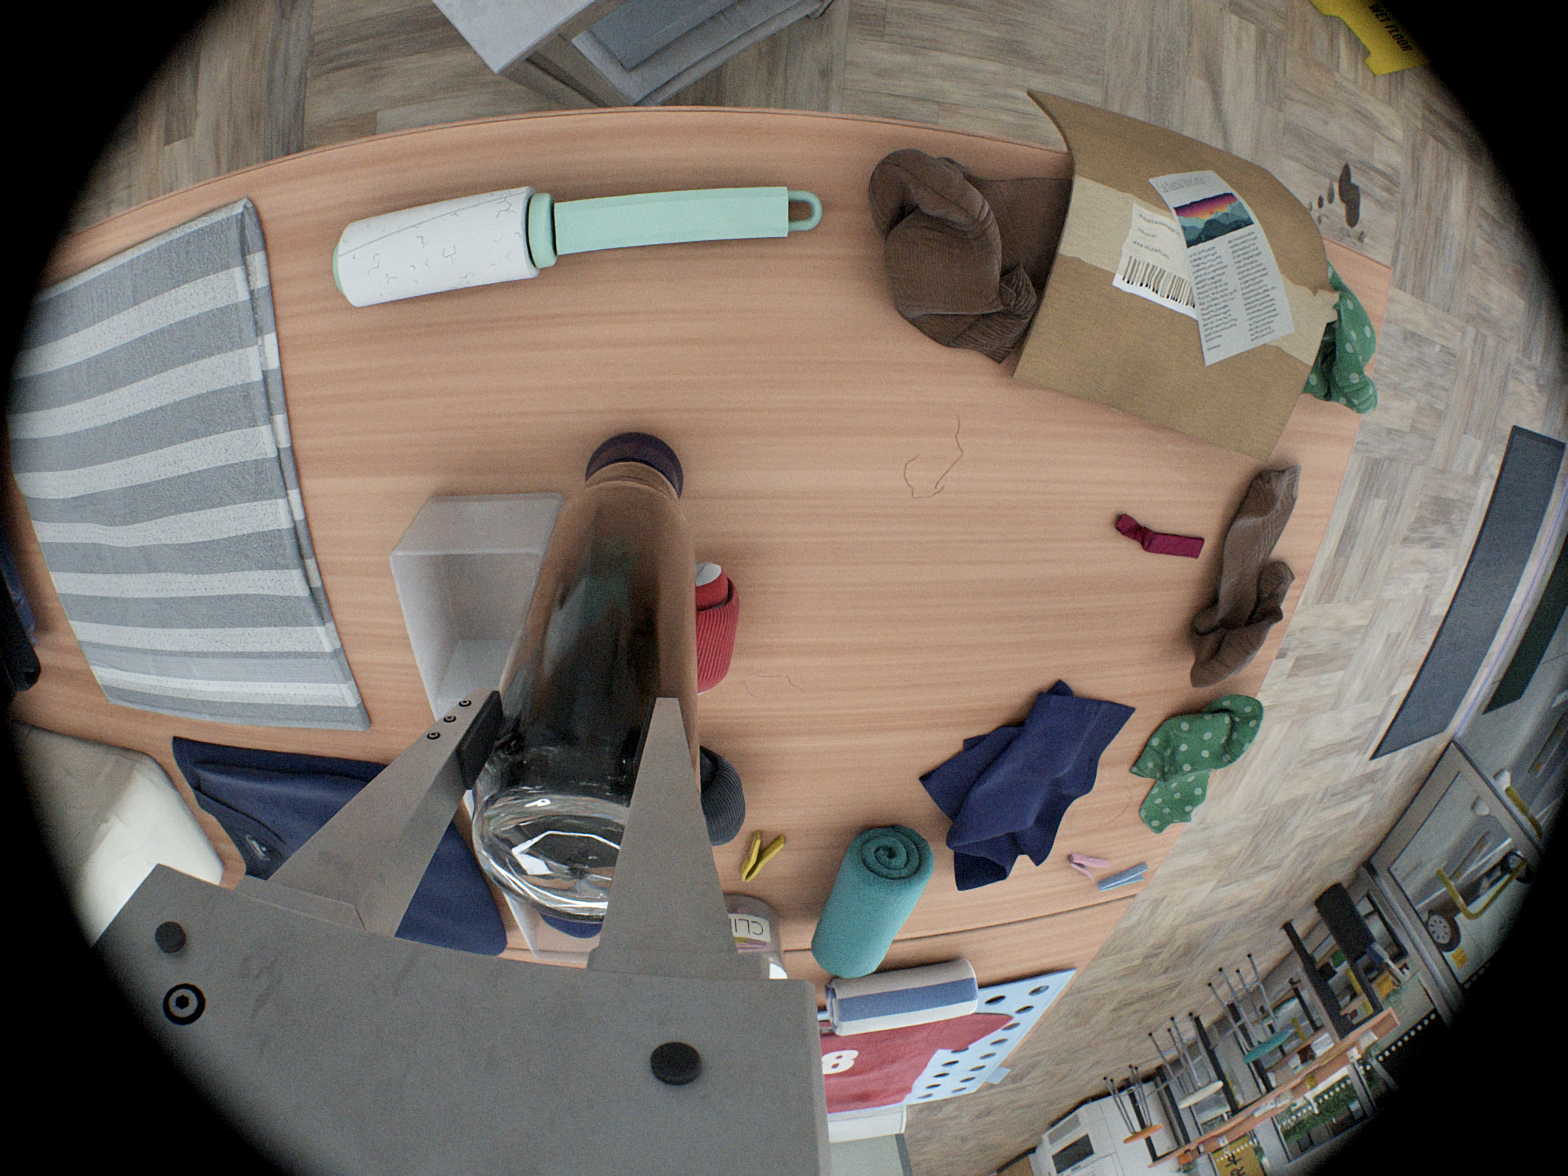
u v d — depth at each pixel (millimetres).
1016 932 744
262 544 384
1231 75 946
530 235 299
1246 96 968
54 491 318
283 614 415
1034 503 454
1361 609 1696
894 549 459
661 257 353
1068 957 815
